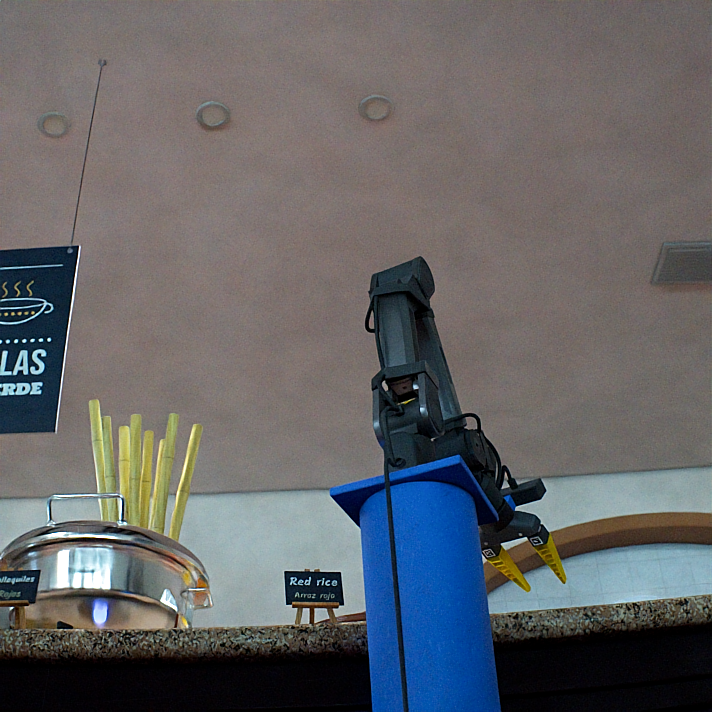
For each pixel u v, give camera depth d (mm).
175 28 3858
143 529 1927
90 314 5155
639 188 4648
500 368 5685
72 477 6366
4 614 1873
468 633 1225
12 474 6314
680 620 1619
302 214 4691
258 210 4656
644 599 2133
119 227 4688
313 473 6447
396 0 3813
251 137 4317
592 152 4465
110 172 4421
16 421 2960
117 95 4094
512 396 5902
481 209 4719
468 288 5148
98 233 4710
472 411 5999
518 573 1752
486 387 5819
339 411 5929
